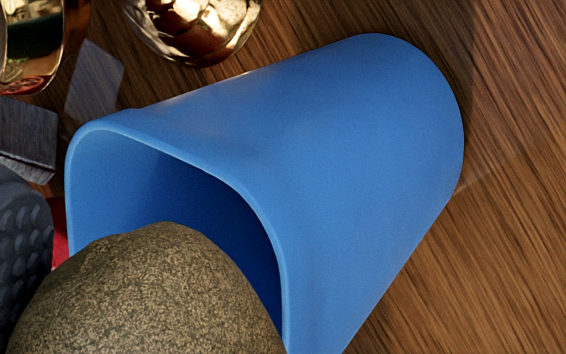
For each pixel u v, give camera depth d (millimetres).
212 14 302
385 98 242
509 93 266
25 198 135
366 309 229
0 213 128
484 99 271
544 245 272
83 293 130
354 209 213
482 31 266
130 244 139
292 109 221
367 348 315
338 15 289
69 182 215
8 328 142
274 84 233
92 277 133
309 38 297
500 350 288
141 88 341
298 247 191
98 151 220
